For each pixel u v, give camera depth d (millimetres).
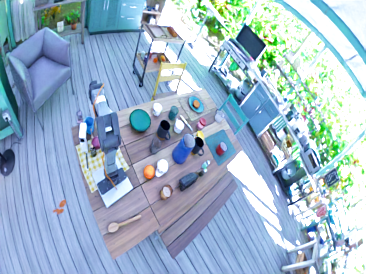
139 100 2256
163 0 3043
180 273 1334
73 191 1262
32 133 1227
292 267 1587
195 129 1398
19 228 717
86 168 814
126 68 2475
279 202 2599
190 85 3040
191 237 1172
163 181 1018
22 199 871
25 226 777
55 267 796
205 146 1351
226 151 1439
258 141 3253
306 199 2455
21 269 519
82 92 1852
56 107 1549
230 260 1616
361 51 594
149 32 1829
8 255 468
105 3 2193
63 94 1682
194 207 1328
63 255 907
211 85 3442
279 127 2548
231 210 2018
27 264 602
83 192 1315
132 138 1069
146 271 1218
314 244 1512
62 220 1065
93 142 848
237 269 1577
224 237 1762
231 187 1633
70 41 2192
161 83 2673
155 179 999
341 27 763
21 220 771
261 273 1656
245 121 1790
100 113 526
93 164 849
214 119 1601
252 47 3107
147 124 1151
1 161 804
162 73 2834
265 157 3089
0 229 518
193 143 1070
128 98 2179
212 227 1769
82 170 795
